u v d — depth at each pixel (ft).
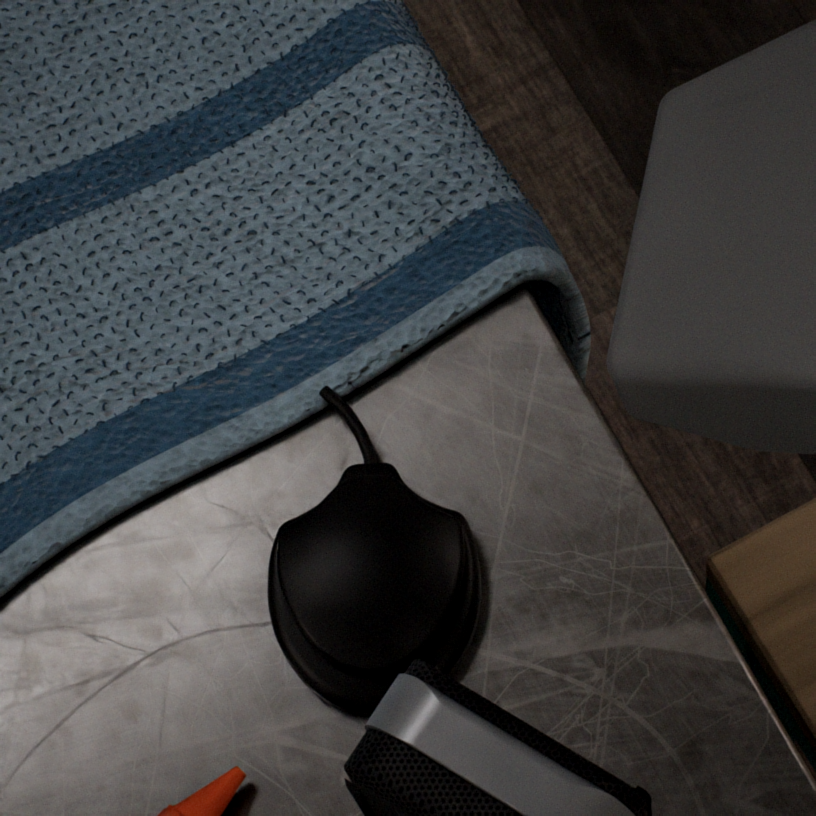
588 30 5.561
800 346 1.160
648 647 1.870
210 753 1.876
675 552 1.900
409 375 1.993
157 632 1.924
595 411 1.960
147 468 1.967
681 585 1.888
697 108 1.297
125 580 1.946
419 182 2.034
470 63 5.562
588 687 1.862
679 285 1.237
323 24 2.120
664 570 1.895
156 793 1.868
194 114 2.109
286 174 2.073
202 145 2.095
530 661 1.877
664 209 1.276
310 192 2.061
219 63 2.126
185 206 2.072
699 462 5.079
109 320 2.034
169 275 2.044
